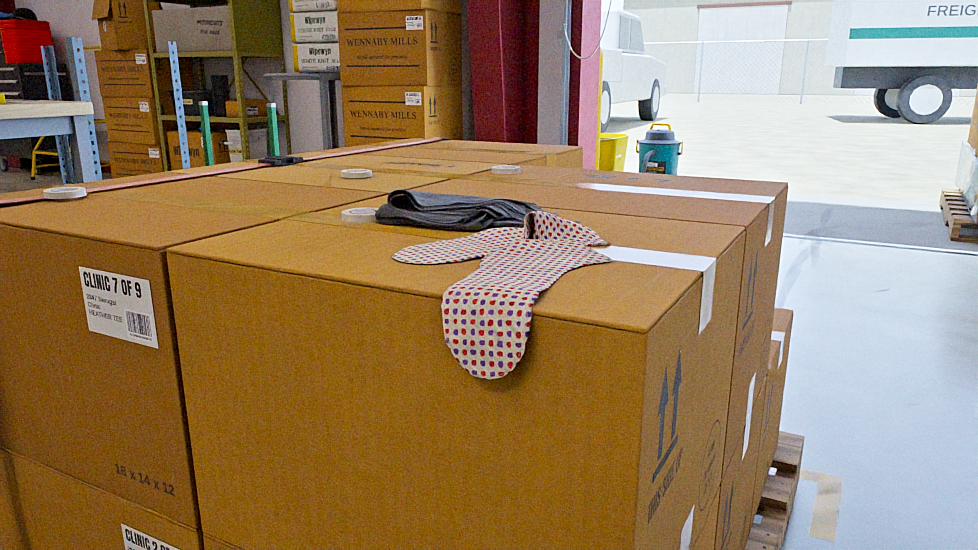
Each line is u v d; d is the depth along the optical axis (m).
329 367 0.598
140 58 5.455
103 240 0.707
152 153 5.663
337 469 0.623
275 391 0.638
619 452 0.484
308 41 4.540
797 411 1.955
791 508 1.462
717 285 0.648
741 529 1.108
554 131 4.481
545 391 0.501
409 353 0.552
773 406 1.318
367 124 4.310
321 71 4.555
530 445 0.518
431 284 0.548
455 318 0.512
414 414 0.565
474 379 0.528
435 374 0.545
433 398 0.551
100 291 0.728
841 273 3.298
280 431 0.648
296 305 0.599
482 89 4.112
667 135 5.341
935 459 1.711
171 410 0.721
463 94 4.726
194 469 0.727
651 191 0.973
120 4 5.380
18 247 0.784
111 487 0.813
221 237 0.706
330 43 4.469
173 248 0.661
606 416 0.482
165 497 0.765
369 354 0.572
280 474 0.663
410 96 4.105
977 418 1.914
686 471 0.634
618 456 0.485
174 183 1.053
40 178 6.327
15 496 0.934
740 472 0.996
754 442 1.108
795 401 2.014
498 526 0.551
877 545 1.400
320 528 0.654
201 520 0.743
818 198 5.268
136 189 0.999
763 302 0.971
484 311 0.503
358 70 4.235
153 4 5.528
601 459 0.492
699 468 0.693
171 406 0.719
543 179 1.088
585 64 4.151
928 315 2.726
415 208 0.781
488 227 0.739
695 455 0.664
